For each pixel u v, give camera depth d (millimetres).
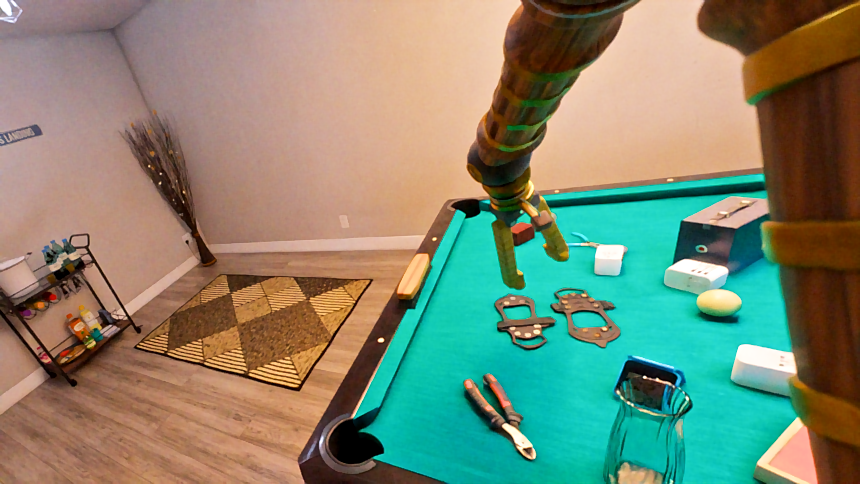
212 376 2403
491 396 807
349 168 2951
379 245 3176
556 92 394
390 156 2732
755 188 1145
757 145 1836
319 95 2758
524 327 935
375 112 2618
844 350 126
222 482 1704
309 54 2636
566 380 787
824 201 123
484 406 765
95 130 3312
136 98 3621
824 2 112
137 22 3235
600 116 2037
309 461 761
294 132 3028
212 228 4201
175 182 3701
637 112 1962
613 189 1319
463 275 1219
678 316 844
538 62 348
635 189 1275
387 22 2296
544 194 1444
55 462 2159
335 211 3237
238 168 3535
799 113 126
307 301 2822
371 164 2840
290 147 3122
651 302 898
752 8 125
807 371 137
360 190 3005
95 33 3297
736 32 135
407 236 2998
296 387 2074
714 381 704
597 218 1267
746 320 792
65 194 3125
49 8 2534
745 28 132
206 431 2006
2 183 2776
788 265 133
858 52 108
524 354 876
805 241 128
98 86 3325
